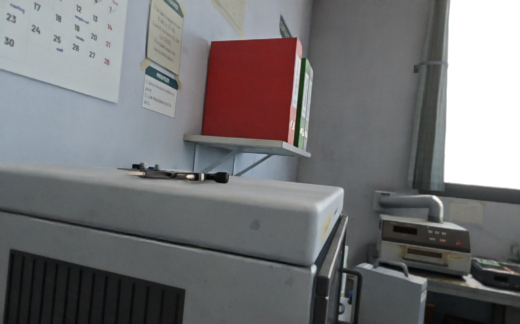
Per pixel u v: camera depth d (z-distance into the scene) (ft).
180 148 3.198
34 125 1.765
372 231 8.605
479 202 7.862
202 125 3.590
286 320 0.842
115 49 2.253
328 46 9.122
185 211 0.944
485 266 6.079
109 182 1.038
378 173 8.605
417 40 8.414
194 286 0.928
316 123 9.157
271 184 1.638
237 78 3.436
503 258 7.680
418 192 8.290
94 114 2.147
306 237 0.833
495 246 7.738
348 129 8.880
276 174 6.966
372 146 8.673
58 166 1.462
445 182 8.147
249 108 3.379
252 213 0.881
